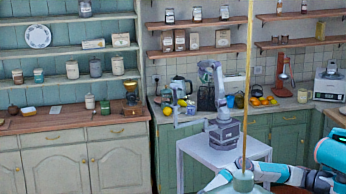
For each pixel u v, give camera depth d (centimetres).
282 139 436.2
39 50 406.7
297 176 230.2
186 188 435.2
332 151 213.7
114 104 436.5
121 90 446.5
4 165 401.9
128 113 406.4
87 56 427.6
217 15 440.1
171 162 422.4
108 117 409.1
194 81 458.3
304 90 430.4
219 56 453.5
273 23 454.2
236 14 443.4
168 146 415.6
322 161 218.0
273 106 422.7
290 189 458.2
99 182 426.5
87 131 407.2
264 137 433.9
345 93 420.6
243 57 458.8
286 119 426.2
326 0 455.9
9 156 399.7
